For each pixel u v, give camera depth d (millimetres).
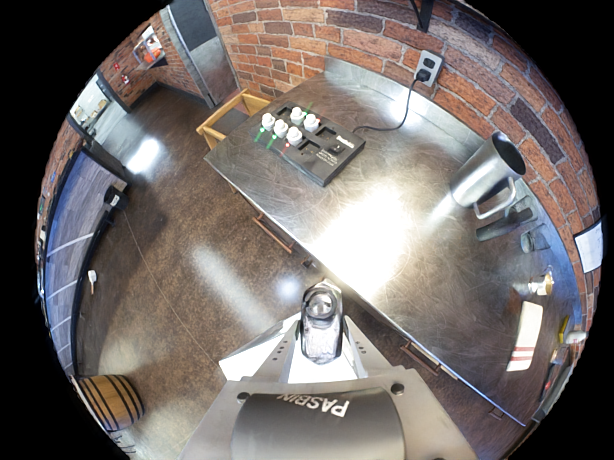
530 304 328
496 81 223
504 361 312
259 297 1287
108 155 1345
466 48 206
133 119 2110
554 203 290
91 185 1074
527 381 270
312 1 287
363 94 527
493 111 306
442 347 344
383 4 214
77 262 1196
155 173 1637
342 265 399
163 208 1512
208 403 1088
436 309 366
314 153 427
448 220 412
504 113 280
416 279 384
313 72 637
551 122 145
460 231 404
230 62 829
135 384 1088
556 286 335
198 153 1641
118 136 2049
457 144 468
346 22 341
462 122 408
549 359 265
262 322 1245
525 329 311
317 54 534
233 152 486
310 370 447
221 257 1367
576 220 209
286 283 1303
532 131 234
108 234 1508
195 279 1335
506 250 384
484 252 388
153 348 1199
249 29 514
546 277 306
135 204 1562
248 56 722
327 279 1297
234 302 1284
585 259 185
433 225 410
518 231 394
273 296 1285
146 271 1370
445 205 421
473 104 342
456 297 368
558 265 351
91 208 1204
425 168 448
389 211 423
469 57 225
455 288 373
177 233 1438
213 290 1310
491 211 312
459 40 197
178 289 1321
